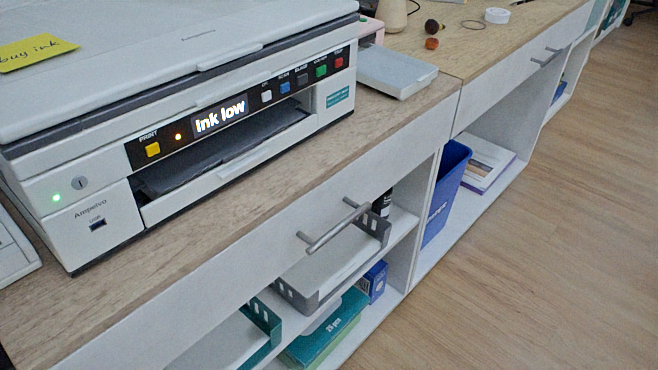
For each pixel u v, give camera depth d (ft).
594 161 6.059
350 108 2.225
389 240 3.180
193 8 1.786
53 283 1.431
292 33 1.695
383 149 2.248
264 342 2.519
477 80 2.814
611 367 3.747
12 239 1.416
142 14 1.722
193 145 1.765
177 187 1.621
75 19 1.669
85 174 1.304
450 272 4.510
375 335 3.940
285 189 1.824
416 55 2.883
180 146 1.523
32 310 1.351
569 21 3.888
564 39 4.032
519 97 5.241
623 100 7.444
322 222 2.107
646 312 4.184
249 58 1.583
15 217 1.657
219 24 1.659
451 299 4.256
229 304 1.821
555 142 6.393
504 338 3.945
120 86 1.276
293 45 1.722
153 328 1.530
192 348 2.477
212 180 1.708
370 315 3.810
